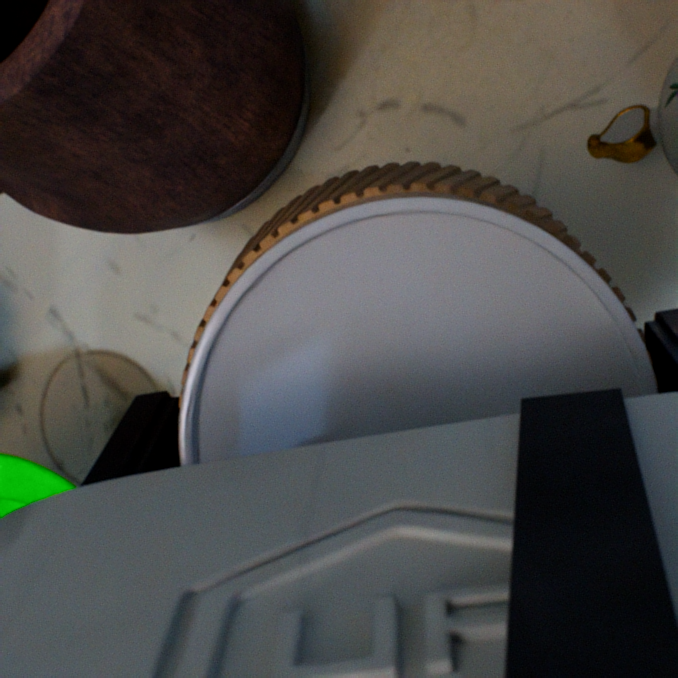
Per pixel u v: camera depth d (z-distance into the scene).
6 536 0.115
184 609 0.094
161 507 0.113
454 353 0.164
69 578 0.102
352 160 0.446
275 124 0.392
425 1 0.441
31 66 0.286
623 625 0.070
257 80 0.367
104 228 0.395
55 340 0.477
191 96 0.343
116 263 0.472
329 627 0.087
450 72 0.437
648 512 0.086
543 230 0.162
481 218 0.161
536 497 0.093
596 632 0.069
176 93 0.337
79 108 0.312
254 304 0.165
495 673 0.077
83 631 0.092
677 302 0.410
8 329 0.484
